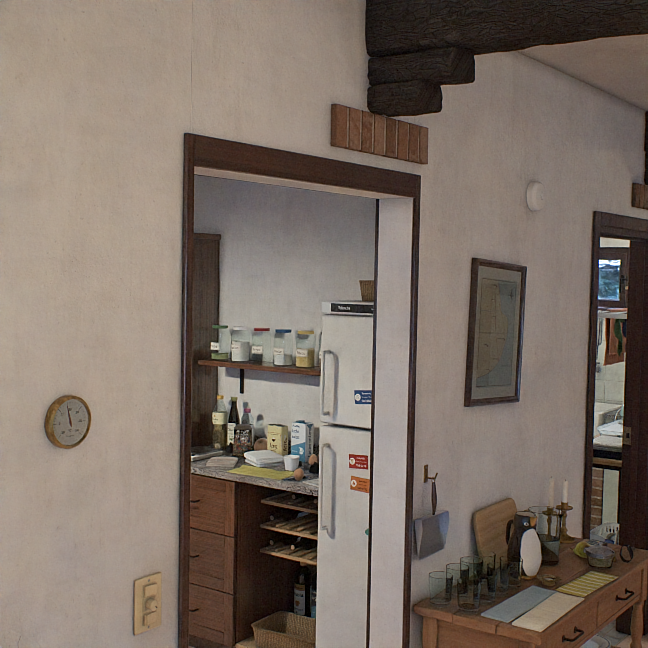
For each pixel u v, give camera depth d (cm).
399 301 297.3
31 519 184.9
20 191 179.4
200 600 457.9
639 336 490.0
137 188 202.9
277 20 237.5
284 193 488.7
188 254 214.1
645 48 338.7
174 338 213.8
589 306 416.8
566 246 392.9
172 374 213.8
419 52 261.2
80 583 195.4
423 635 302.5
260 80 233.4
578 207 401.4
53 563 189.6
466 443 329.6
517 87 348.9
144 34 202.4
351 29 263.2
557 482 396.9
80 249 191.4
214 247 511.5
